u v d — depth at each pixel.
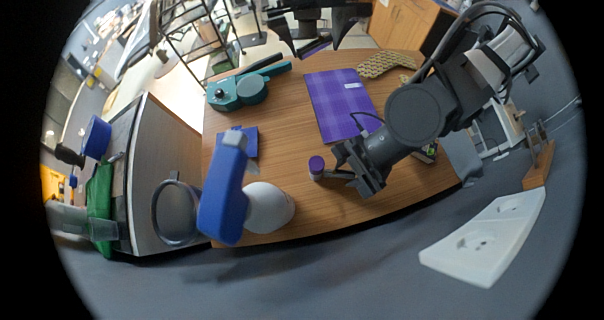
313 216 0.324
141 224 0.187
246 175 0.347
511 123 0.476
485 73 0.112
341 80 0.414
